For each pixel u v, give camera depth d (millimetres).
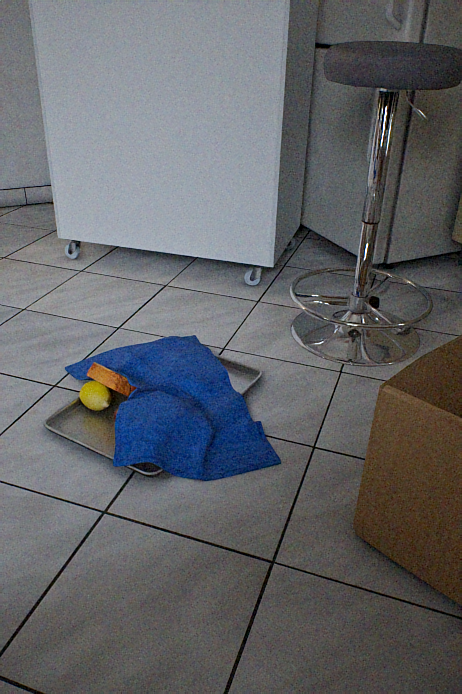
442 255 2174
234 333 1622
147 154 1775
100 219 1927
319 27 1966
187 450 1154
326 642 838
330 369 1472
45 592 899
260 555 968
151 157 1776
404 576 939
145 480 1114
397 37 1661
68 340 1565
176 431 1158
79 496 1073
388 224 1911
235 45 1562
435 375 995
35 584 910
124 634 841
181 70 1632
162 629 849
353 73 1216
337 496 1089
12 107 2398
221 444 1201
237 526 1020
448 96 1782
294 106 1739
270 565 952
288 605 888
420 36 1660
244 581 924
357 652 826
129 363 1420
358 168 1927
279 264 2062
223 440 1206
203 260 2077
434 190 1929
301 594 905
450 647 836
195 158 1738
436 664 814
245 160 1698
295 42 1613
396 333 1457
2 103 2376
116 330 1622
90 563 946
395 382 893
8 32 2275
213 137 1693
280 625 859
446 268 2066
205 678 789
